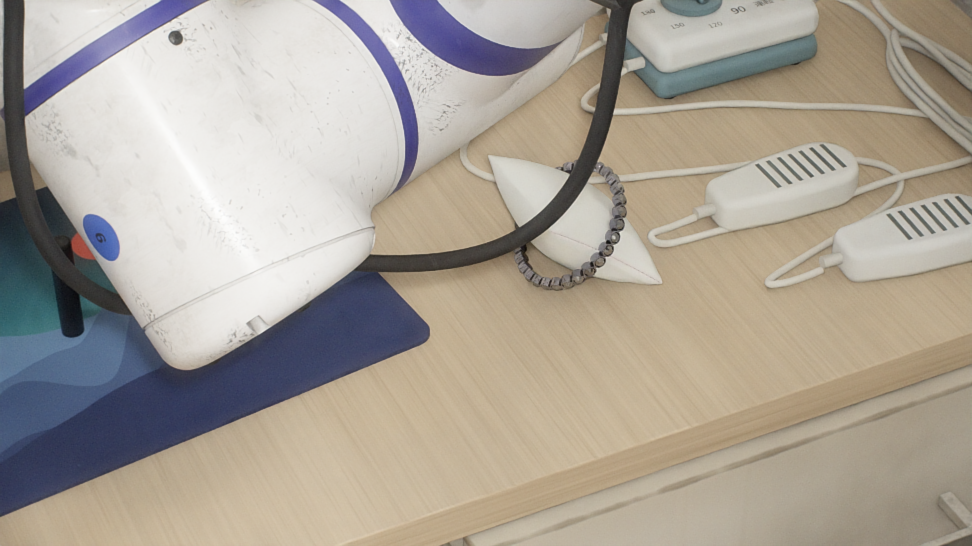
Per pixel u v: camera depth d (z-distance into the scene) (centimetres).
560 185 116.2
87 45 83.8
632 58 133.4
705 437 111.1
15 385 112.5
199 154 84.4
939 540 118.0
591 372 113.4
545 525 108.7
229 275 84.7
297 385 112.3
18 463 108.0
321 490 106.8
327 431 110.0
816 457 114.4
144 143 84.1
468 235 122.3
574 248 115.1
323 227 86.1
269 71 87.1
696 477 111.3
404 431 110.0
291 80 87.2
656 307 117.4
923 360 115.2
